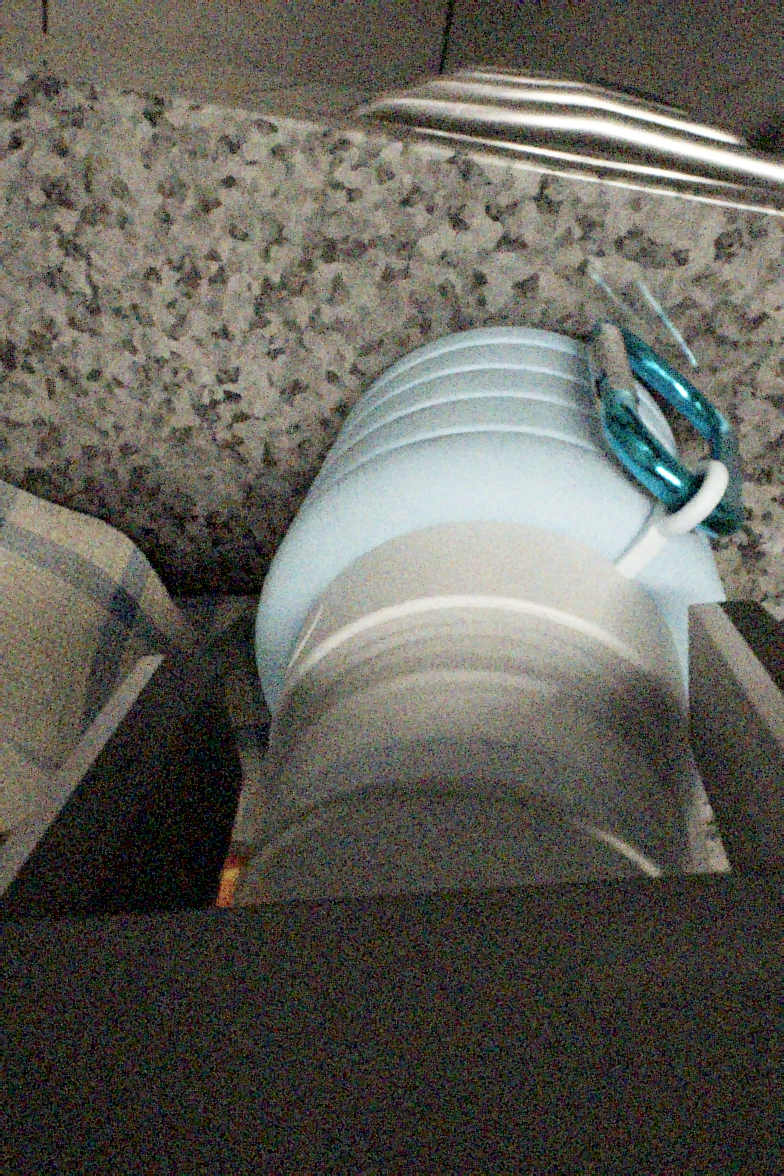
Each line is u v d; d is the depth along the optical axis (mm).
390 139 185
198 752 108
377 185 189
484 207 188
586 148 273
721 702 102
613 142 270
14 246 204
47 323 211
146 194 195
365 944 51
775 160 268
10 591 214
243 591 237
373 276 197
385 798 93
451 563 124
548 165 184
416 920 52
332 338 204
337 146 187
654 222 186
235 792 121
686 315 193
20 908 74
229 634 239
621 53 955
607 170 192
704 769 114
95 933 54
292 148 188
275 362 208
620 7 937
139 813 89
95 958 52
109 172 194
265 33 987
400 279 197
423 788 92
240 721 245
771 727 85
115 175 194
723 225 184
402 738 103
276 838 97
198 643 208
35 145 194
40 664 207
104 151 193
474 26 960
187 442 220
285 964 50
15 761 225
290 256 198
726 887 51
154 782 94
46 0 998
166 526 231
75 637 206
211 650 242
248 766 247
